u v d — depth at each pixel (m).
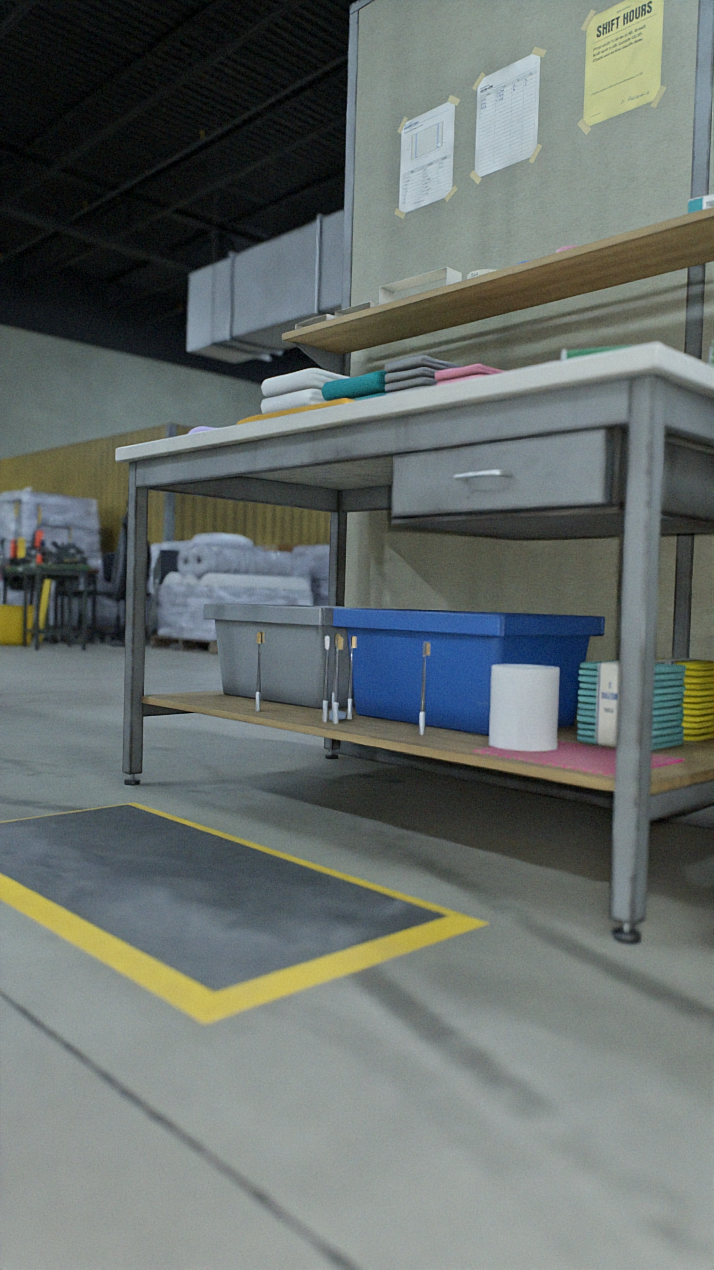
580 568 2.431
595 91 2.396
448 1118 0.924
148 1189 0.800
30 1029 1.086
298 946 1.344
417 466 1.730
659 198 2.269
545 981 1.268
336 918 1.468
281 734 3.510
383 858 1.853
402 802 2.378
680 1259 0.733
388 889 1.651
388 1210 0.781
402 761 2.890
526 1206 0.792
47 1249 0.723
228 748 3.148
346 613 2.178
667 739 1.825
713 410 1.536
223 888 1.602
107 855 1.783
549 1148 0.878
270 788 2.505
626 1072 1.026
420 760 2.835
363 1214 0.775
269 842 1.950
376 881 1.700
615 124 2.355
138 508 2.463
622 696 1.422
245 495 2.712
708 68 2.176
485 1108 0.944
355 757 3.042
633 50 2.318
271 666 2.428
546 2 2.505
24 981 1.219
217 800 2.338
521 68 2.564
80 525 12.150
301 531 13.266
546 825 2.174
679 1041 1.103
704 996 1.234
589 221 2.410
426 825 2.139
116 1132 0.883
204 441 2.174
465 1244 0.743
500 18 2.617
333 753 3.011
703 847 2.014
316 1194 0.799
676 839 2.077
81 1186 0.801
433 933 1.429
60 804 2.243
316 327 2.717
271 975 1.239
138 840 1.899
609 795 2.366
